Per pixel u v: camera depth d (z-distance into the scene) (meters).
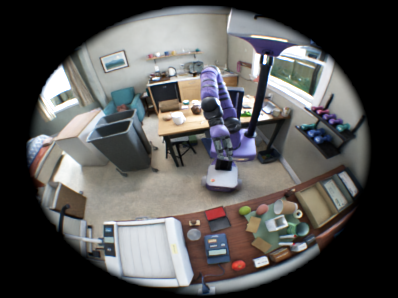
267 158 1.854
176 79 2.216
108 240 0.429
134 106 2.252
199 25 1.738
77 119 1.757
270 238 0.550
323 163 1.066
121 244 0.441
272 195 0.739
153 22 1.521
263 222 0.625
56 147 1.986
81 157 1.768
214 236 0.567
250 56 1.698
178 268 0.358
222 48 2.239
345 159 0.792
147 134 2.471
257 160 1.866
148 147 1.858
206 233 0.614
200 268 0.468
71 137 1.385
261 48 0.409
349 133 0.664
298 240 0.504
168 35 1.836
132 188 1.651
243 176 1.695
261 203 0.711
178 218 0.685
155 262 0.390
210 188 1.452
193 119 1.434
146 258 0.402
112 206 1.453
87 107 2.649
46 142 1.784
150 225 0.519
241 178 1.676
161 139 2.333
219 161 1.386
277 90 1.467
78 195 1.376
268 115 1.432
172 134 1.312
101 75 2.158
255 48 0.426
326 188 0.695
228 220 0.656
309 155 1.255
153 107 2.934
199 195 1.549
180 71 2.548
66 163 2.049
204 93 0.506
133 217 1.357
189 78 2.212
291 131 1.476
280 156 1.805
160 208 1.445
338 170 0.786
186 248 0.543
